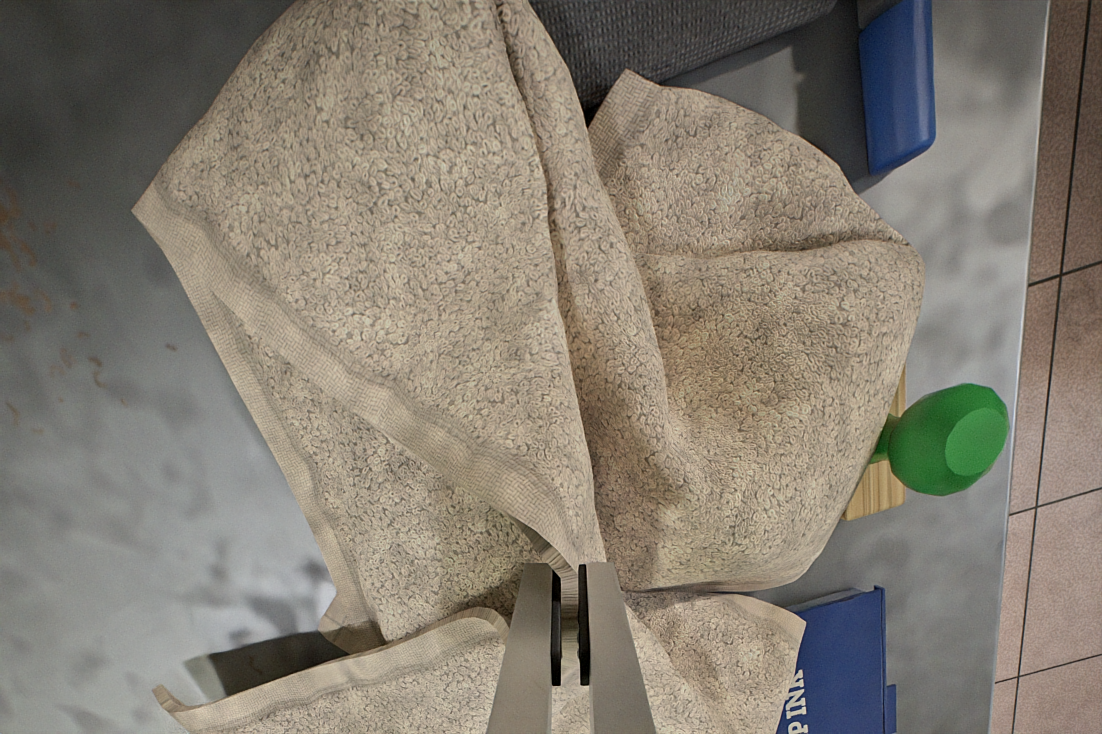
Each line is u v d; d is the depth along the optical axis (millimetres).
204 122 139
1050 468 999
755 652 217
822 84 165
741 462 149
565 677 156
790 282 146
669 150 160
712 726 203
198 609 224
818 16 153
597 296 138
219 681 238
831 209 157
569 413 129
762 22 151
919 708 263
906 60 152
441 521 167
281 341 144
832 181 155
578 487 131
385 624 185
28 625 223
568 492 127
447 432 134
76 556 213
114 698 239
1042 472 1001
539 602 128
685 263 157
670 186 165
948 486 160
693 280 154
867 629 229
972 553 231
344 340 142
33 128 160
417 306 139
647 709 104
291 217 134
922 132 159
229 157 135
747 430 152
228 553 215
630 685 109
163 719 245
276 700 209
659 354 143
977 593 239
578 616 131
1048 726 1250
